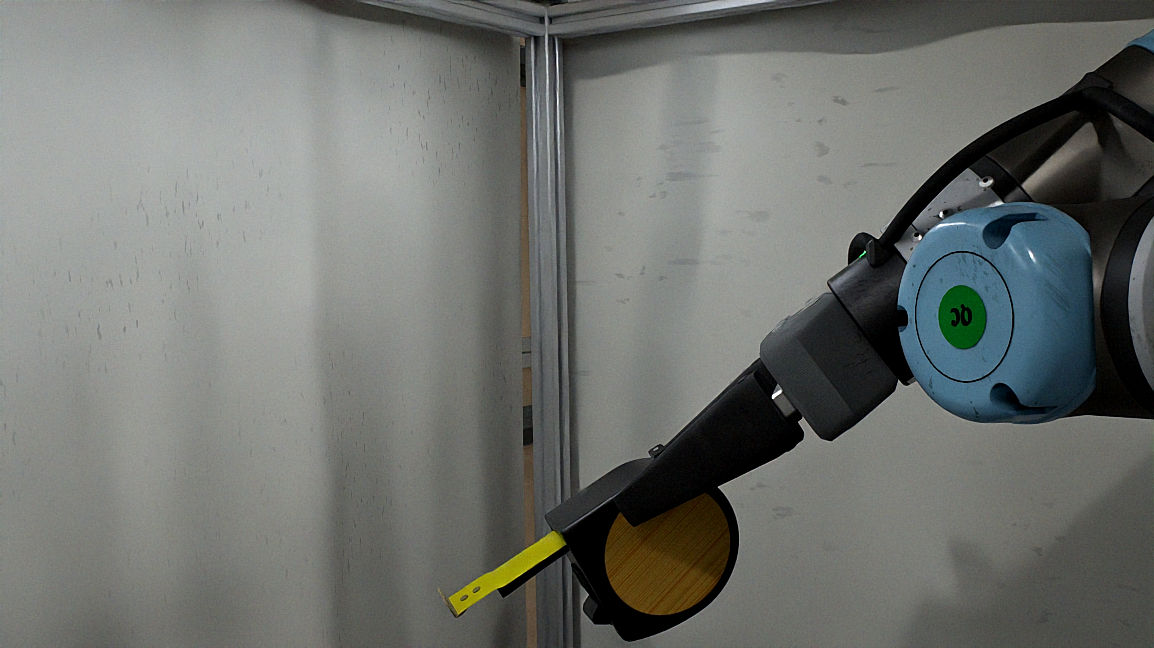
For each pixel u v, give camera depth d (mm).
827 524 737
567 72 819
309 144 648
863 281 446
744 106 736
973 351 316
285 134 633
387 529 731
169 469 582
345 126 683
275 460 641
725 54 740
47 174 526
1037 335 296
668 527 478
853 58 701
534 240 803
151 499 577
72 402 541
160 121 571
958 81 662
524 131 1690
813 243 723
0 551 505
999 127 408
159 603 583
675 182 767
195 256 600
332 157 675
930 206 441
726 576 489
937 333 328
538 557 469
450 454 765
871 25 694
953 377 323
